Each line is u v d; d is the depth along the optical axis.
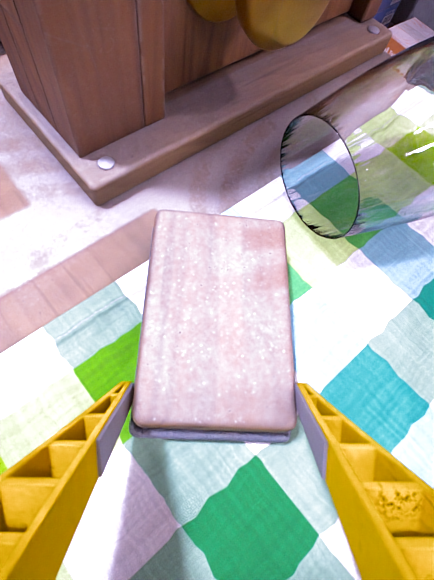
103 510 0.138
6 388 0.152
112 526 0.136
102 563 0.131
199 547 0.137
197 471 0.147
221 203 0.207
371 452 0.096
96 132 0.182
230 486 0.146
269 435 0.145
